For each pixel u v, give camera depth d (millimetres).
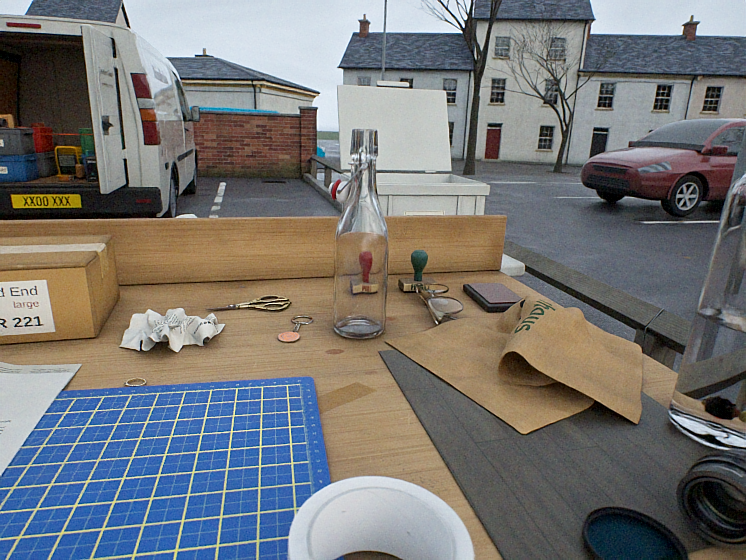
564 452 429
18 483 363
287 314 721
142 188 4291
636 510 354
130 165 4251
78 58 5541
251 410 470
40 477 370
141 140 4198
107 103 3722
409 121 1780
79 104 5676
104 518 335
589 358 592
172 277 831
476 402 504
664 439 452
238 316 707
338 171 7511
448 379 541
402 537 311
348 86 1738
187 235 817
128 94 4091
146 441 418
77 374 530
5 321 580
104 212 4264
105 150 3638
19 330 588
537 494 378
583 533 333
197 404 476
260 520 339
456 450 427
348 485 305
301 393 503
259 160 10266
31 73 5468
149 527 329
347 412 480
